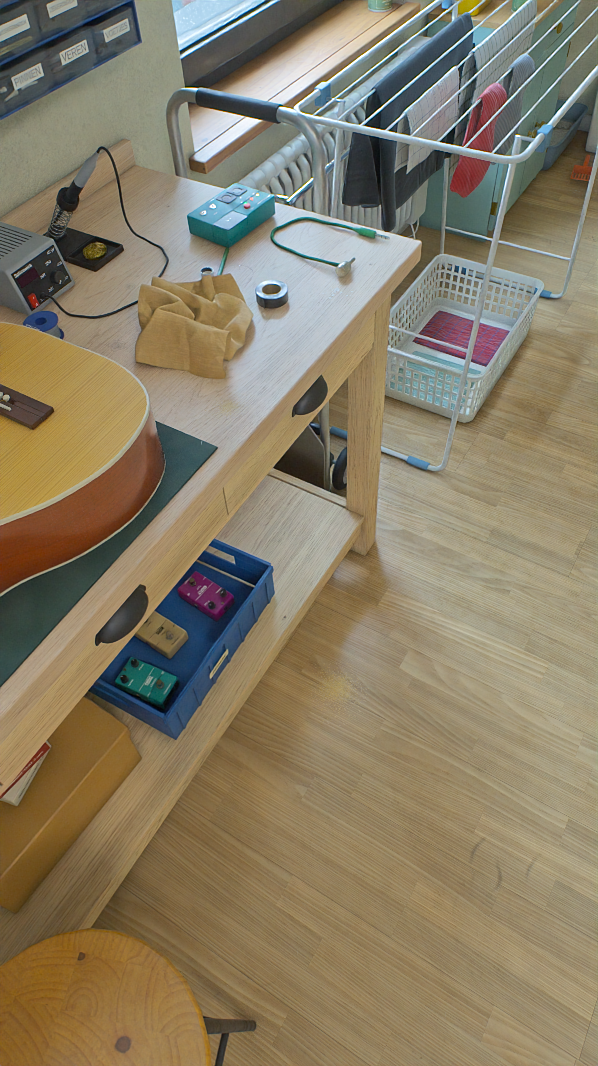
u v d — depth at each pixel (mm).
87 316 1186
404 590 1874
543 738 1616
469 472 2117
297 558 1744
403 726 1648
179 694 1531
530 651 1750
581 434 2191
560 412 2254
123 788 1419
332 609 1849
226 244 1290
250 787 1578
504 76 1619
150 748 1467
